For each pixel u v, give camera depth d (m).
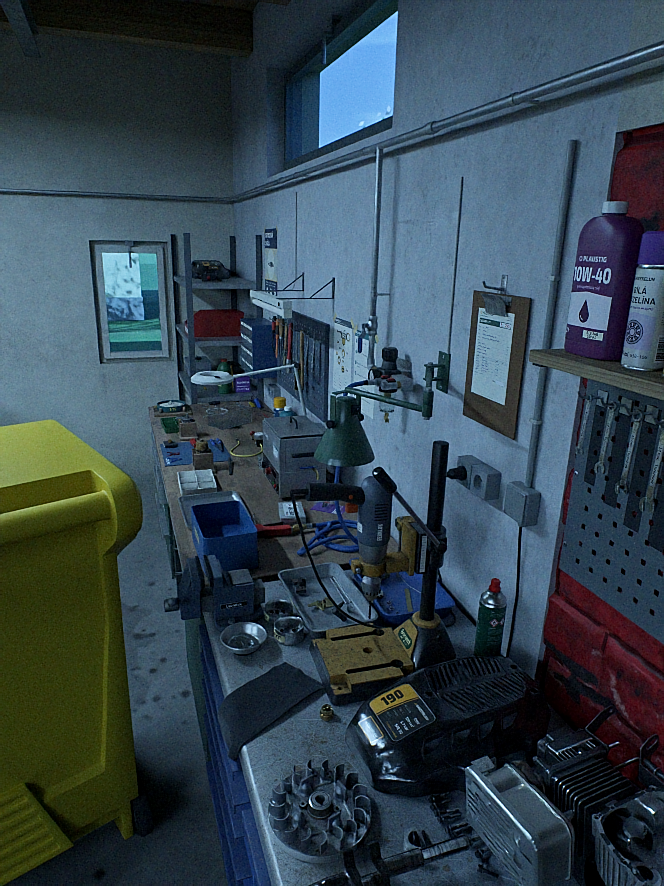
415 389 1.895
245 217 4.053
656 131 1.017
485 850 1.009
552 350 1.092
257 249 3.661
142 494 4.724
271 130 3.360
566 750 1.022
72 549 1.569
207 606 1.597
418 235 1.796
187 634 2.496
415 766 1.117
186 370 4.410
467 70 1.489
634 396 1.057
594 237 0.983
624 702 1.174
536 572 1.390
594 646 1.240
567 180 1.178
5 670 1.540
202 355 4.644
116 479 1.492
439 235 1.681
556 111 1.209
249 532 1.962
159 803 2.122
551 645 1.368
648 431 1.069
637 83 1.020
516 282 1.376
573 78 1.070
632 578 1.093
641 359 0.920
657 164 1.004
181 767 2.272
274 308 2.555
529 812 0.916
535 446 1.344
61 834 1.724
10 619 1.513
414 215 1.810
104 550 1.578
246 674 1.426
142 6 3.270
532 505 1.350
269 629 1.595
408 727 1.149
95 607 1.656
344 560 1.953
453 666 1.296
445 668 1.387
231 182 4.346
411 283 1.863
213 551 1.816
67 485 1.516
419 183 1.765
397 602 1.725
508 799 0.943
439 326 1.722
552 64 1.208
